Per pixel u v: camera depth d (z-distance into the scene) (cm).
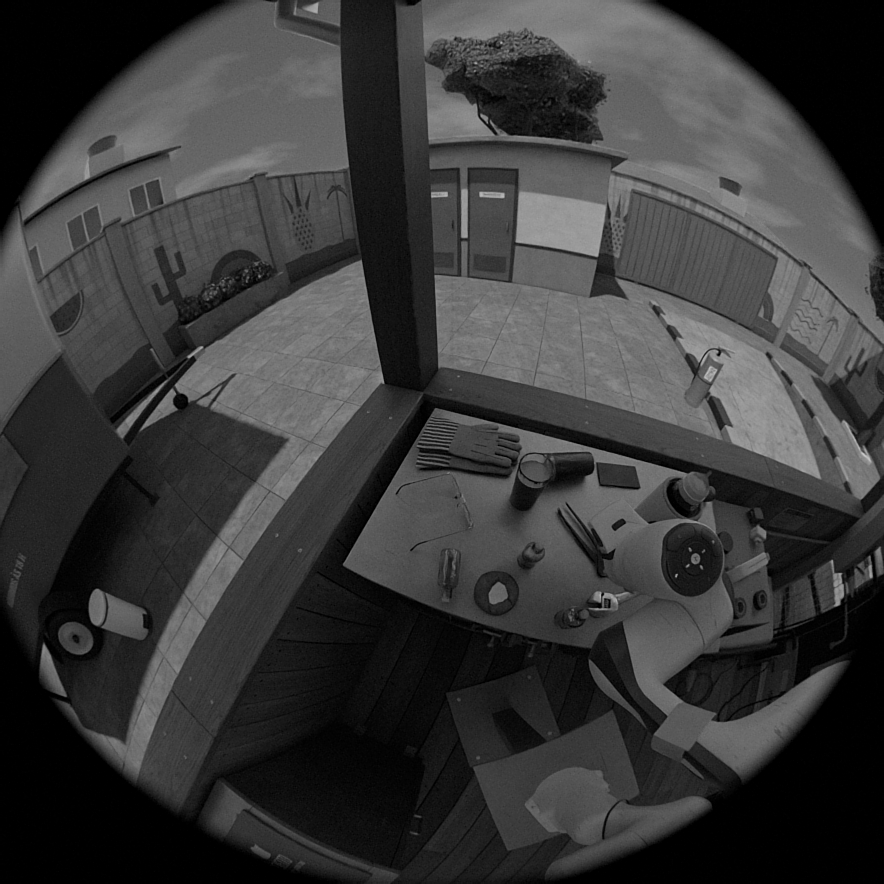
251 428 216.4
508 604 42.2
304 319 381.5
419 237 55.6
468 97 443.4
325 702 64.0
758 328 402.4
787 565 62.0
